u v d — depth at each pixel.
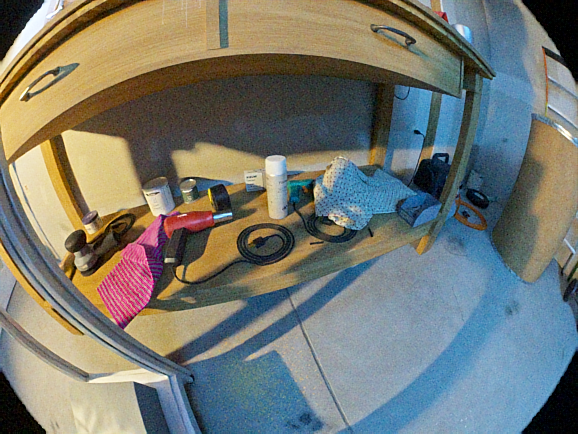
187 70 0.259
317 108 0.841
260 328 0.607
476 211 1.090
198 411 0.351
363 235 0.589
